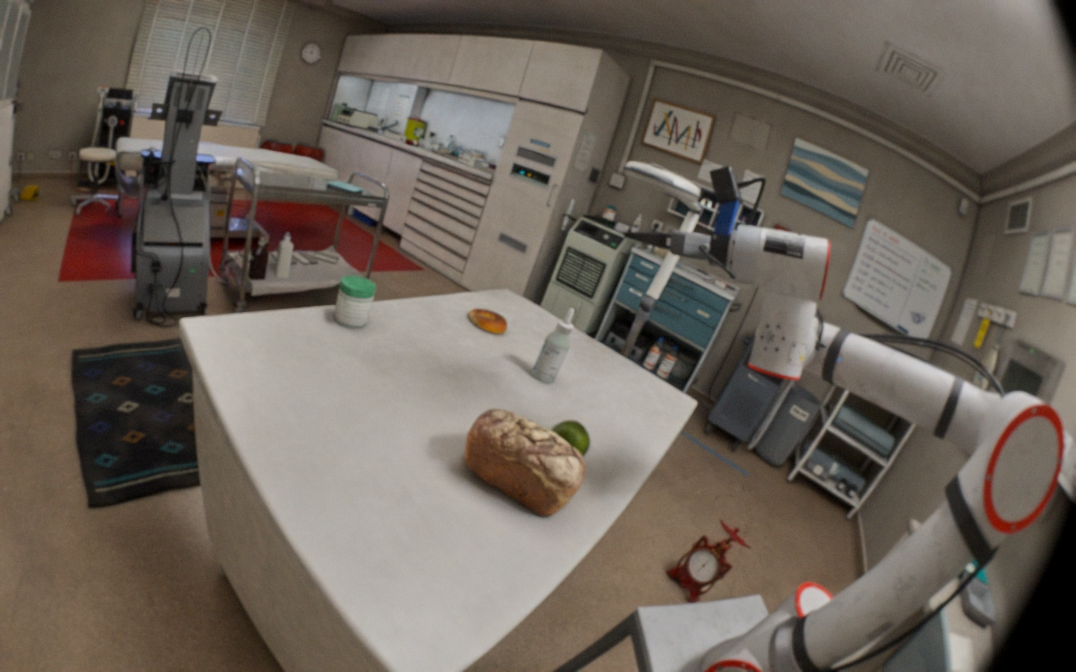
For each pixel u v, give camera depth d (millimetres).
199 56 3798
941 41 594
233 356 634
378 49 4445
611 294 3004
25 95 2599
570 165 2944
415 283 3463
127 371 1462
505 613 347
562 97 2896
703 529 1479
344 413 598
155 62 3476
